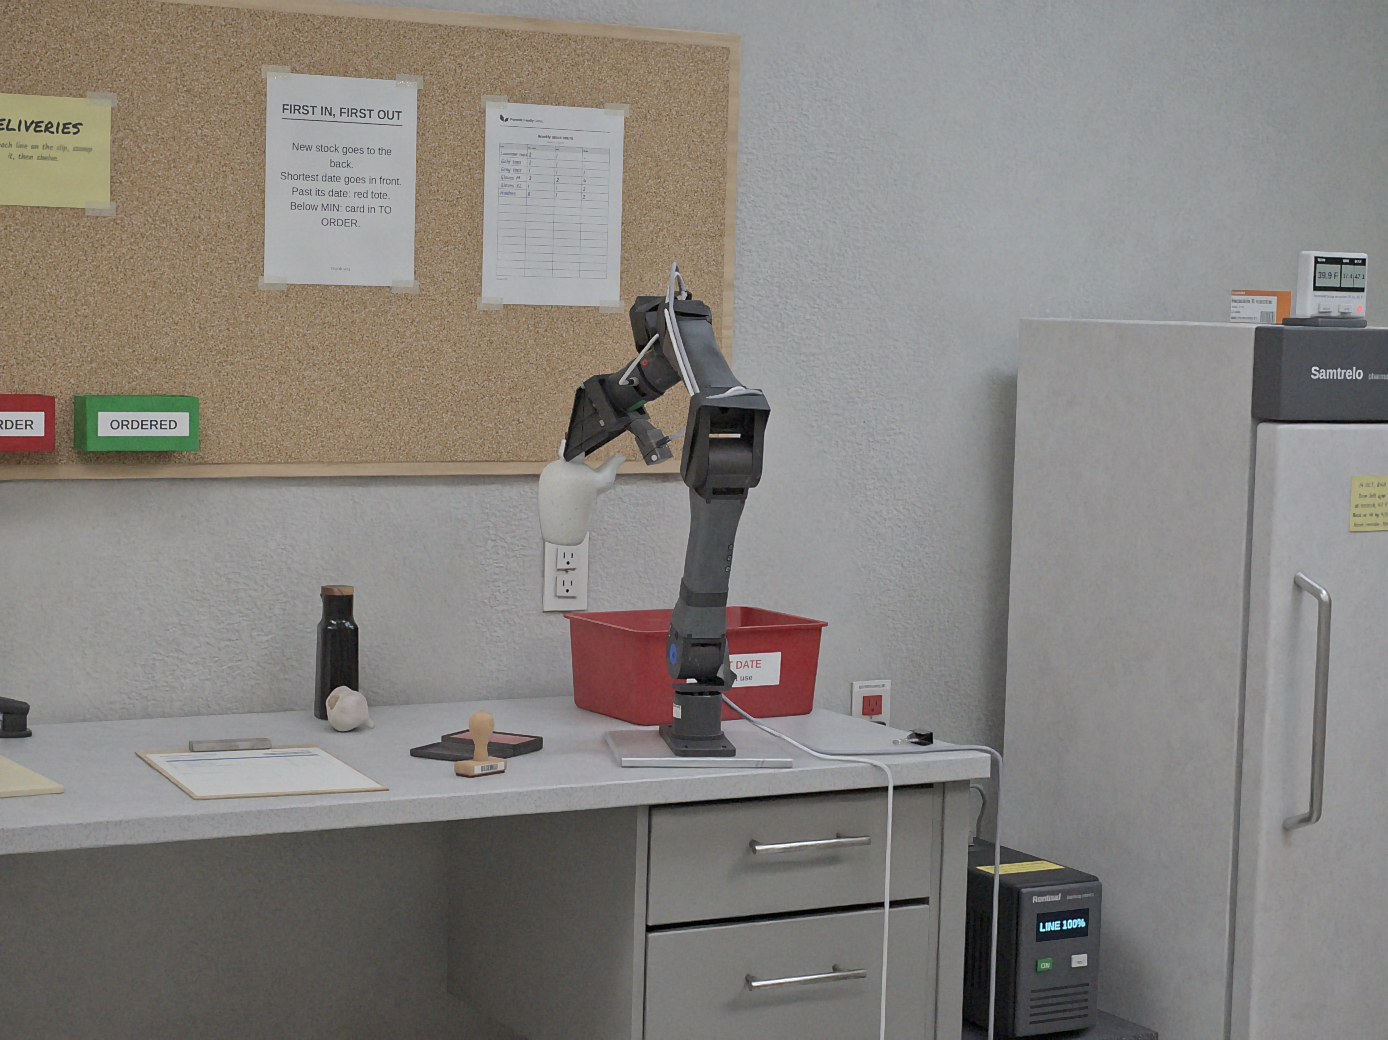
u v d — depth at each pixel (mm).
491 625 3841
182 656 3620
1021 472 4155
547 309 3826
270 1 3590
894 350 4138
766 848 3325
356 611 3738
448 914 3778
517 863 3581
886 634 4174
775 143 4005
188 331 3571
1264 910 3704
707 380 3340
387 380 3716
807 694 3774
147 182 3527
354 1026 3788
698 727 3410
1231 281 4452
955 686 4247
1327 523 3702
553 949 3492
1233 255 4450
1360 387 3711
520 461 3827
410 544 3770
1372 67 4564
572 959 3445
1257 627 3691
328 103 3639
